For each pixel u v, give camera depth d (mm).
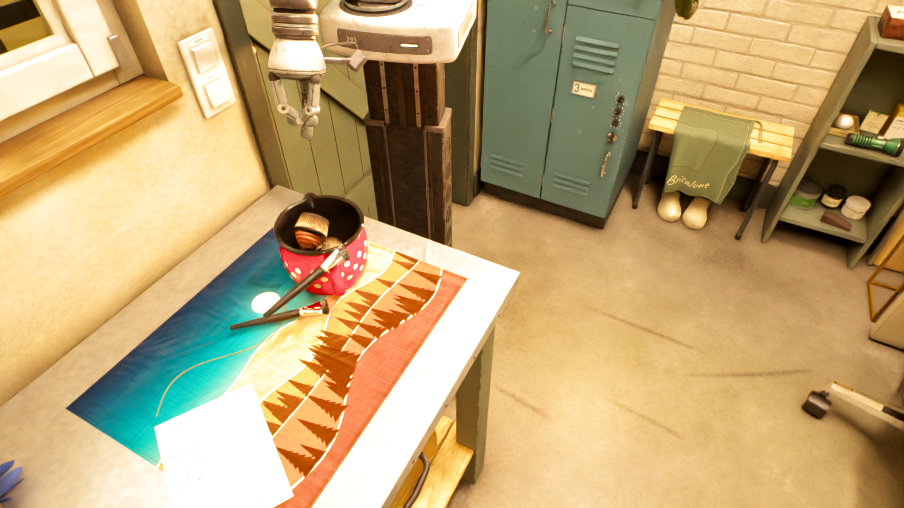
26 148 792
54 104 849
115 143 896
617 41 1819
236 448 795
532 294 2139
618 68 1875
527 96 2111
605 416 1760
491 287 1029
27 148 792
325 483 760
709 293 2147
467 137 2270
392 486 759
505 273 1056
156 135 959
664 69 2353
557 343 1969
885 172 2179
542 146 2227
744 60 2184
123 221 956
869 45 1742
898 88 1981
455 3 1051
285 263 959
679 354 1936
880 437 1712
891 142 1905
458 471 1407
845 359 1924
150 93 913
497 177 2446
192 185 1066
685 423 1744
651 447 1685
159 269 1060
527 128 2205
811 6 1972
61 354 931
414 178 1478
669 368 1894
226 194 1155
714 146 2150
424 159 1426
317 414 836
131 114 873
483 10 2013
